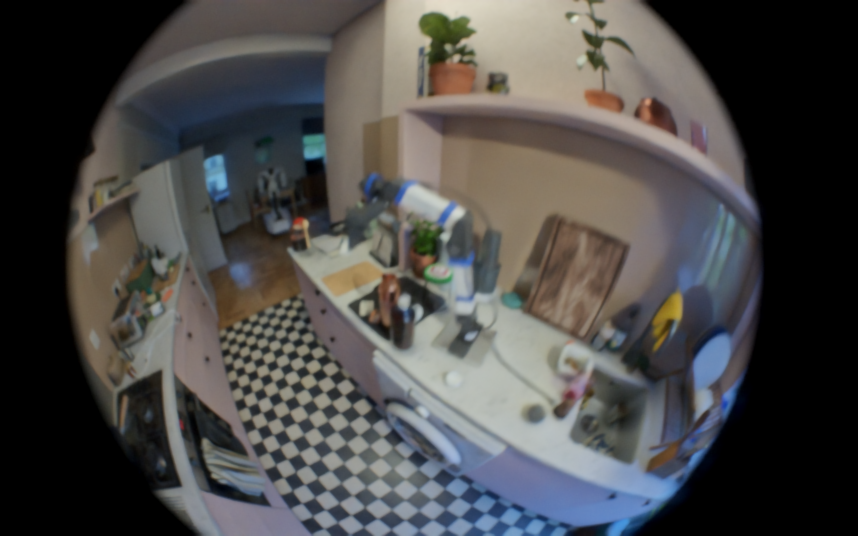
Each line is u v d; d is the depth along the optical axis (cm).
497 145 86.0
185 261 126.2
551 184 76.1
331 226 166.4
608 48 29.3
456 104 65.7
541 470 42.9
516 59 60.1
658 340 40.2
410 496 79.6
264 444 93.5
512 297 101.0
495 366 71.4
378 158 149.9
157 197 100.1
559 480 37.7
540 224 86.0
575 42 38.0
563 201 74.9
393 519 64.1
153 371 40.5
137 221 85.7
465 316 73.6
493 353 76.5
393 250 131.5
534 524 47.1
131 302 48.3
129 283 63.8
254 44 86.3
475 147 93.8
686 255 37.6
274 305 222.0
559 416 48.9
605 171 57.3
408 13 67.7
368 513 66.5
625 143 46.3
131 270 74.7
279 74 201.3
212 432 47.8
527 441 45.2
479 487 82.3
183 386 55.0
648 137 27.5
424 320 92.2
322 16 90.0
